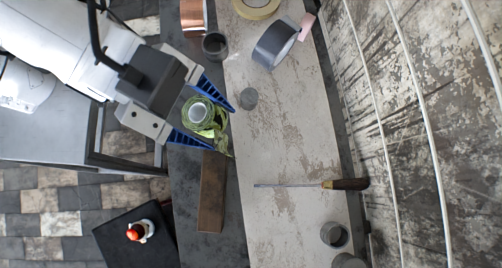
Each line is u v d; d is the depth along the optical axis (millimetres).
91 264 1332
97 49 155
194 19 585
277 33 558
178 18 689
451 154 320
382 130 507
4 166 1443
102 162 725
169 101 204
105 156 743
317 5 718
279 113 633
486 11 229
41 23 217
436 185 356
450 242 323
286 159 609
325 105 639
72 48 241
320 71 658
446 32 299
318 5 718
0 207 1382
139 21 1674
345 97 667
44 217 1382
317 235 571
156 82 189
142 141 1498
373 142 549
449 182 327
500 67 226
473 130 277
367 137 575
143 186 1442
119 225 994
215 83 648
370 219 589
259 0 703
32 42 220
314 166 606
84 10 255
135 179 1450
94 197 1420
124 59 230
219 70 656
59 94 663
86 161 636
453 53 294
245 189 594
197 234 570
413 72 386
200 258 558
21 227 1361
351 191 594
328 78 655
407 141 425
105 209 1407
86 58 249
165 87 194
